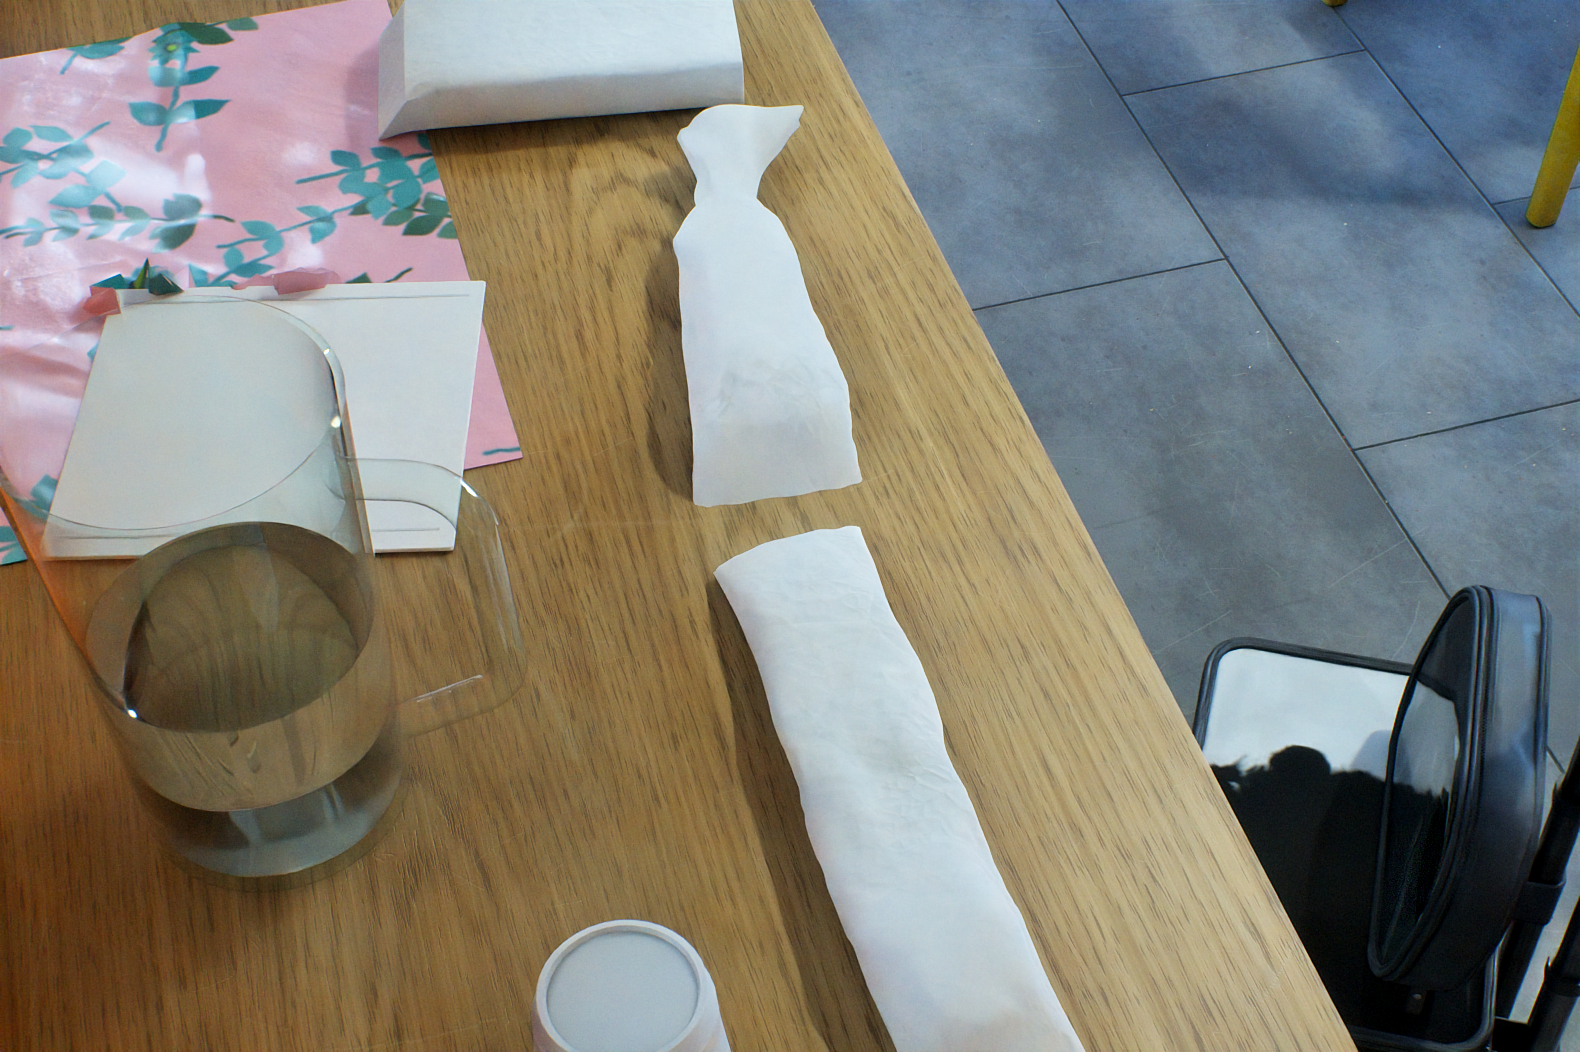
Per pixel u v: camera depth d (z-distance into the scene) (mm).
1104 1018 746
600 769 820
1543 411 2236
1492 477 2176
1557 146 2359
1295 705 1405
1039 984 736
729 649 857
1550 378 2268
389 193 1049
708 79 1072
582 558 891
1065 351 2309
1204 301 2358
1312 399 2254
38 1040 748
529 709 839
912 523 900
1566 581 2083
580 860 793
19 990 761
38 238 1031
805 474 914
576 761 822
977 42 2681
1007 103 2598
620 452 931
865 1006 750
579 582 882
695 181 1052
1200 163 2516
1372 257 2401
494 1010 752
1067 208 2466
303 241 1025
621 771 819
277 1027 749
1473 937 1179
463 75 1061
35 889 789
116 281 1004
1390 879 1281
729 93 1078
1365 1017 1308
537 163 1063
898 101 2605
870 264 1009
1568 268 2382
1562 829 1370
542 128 1082
